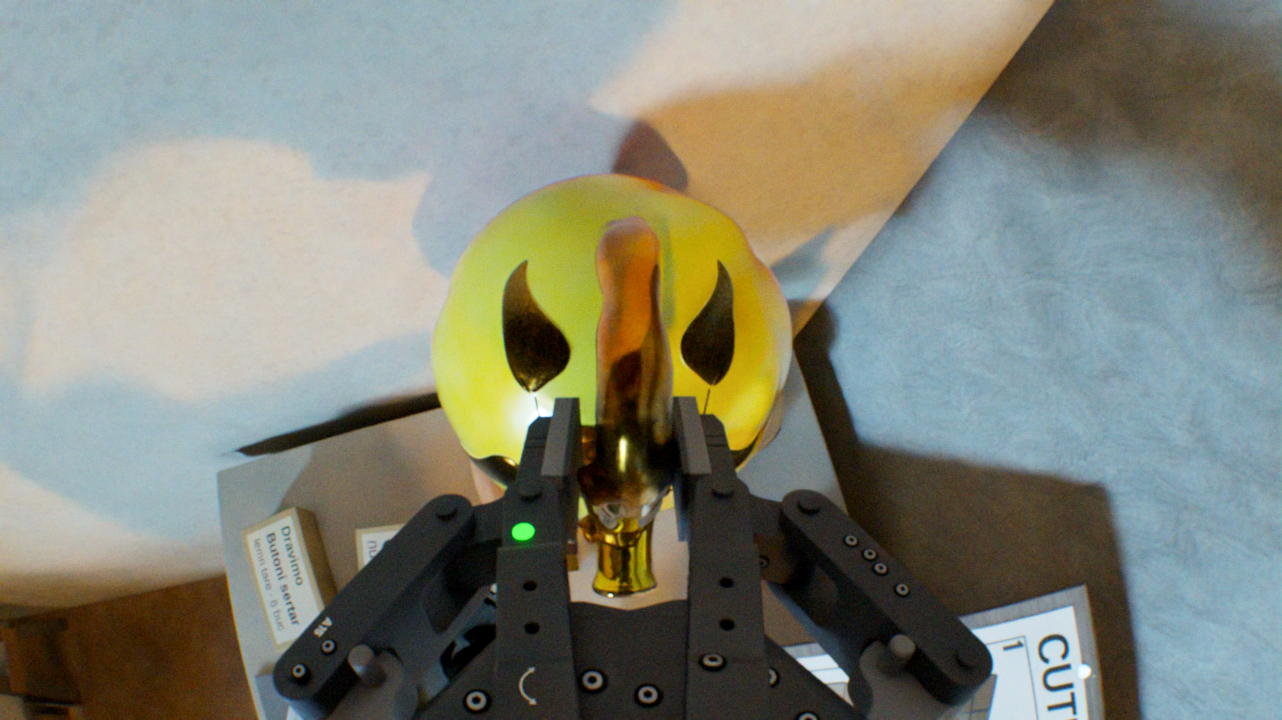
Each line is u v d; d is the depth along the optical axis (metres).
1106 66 0.164
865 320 0.482
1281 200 0.098
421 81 0.178
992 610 0.261
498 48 0.177
